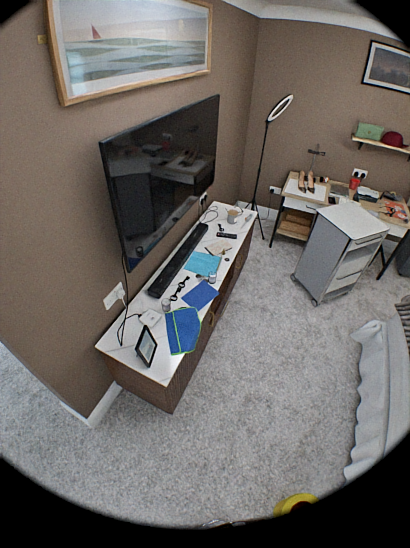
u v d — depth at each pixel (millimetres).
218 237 2014
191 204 1704
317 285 2251
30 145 712
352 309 2320
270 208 3393
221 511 1194
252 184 3309
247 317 2266
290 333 2138
